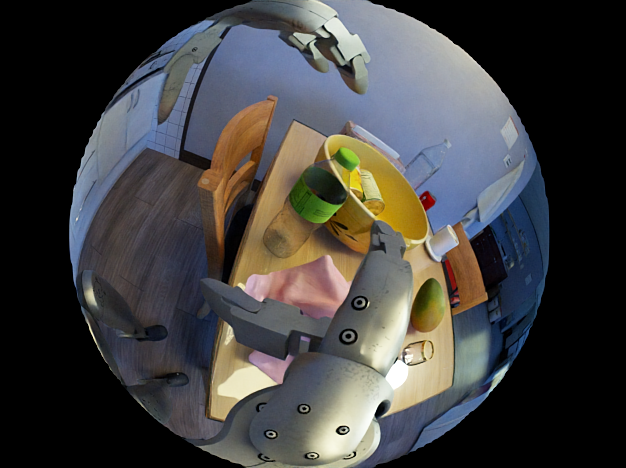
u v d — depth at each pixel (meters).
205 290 0.129
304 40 0.116
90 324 0.080
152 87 0.617
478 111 0.683
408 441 0.711
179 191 1.096
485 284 3.294
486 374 1.899
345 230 0.370
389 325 0.084
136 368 0.455
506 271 2.754
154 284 0.768
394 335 0.081
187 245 0.972
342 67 0.129
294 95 0.883
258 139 0.524
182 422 0.396
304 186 0.242
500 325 3.593
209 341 0.784
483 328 2.446
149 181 0.996
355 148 0.518
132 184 0.908
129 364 0.434
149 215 0.911
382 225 0.189
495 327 3.076
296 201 0.258
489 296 3.149
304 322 0.107
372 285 0.101
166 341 0.661
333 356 0.070
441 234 0.623
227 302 0.116
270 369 0.237
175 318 0.750
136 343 0.546
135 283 0.702
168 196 1.036
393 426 0.845
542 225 1.241
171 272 0.852
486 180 1.052
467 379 1.506
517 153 0.719
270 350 0.106
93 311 0.133
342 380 0.059
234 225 0.669
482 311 2.715
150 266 0.796
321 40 0.094
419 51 0.534
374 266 0.114
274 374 0.236
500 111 0.552
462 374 1.504
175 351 0.661
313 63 0.154
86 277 0.141
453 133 0.882
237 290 0.124
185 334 0.737
